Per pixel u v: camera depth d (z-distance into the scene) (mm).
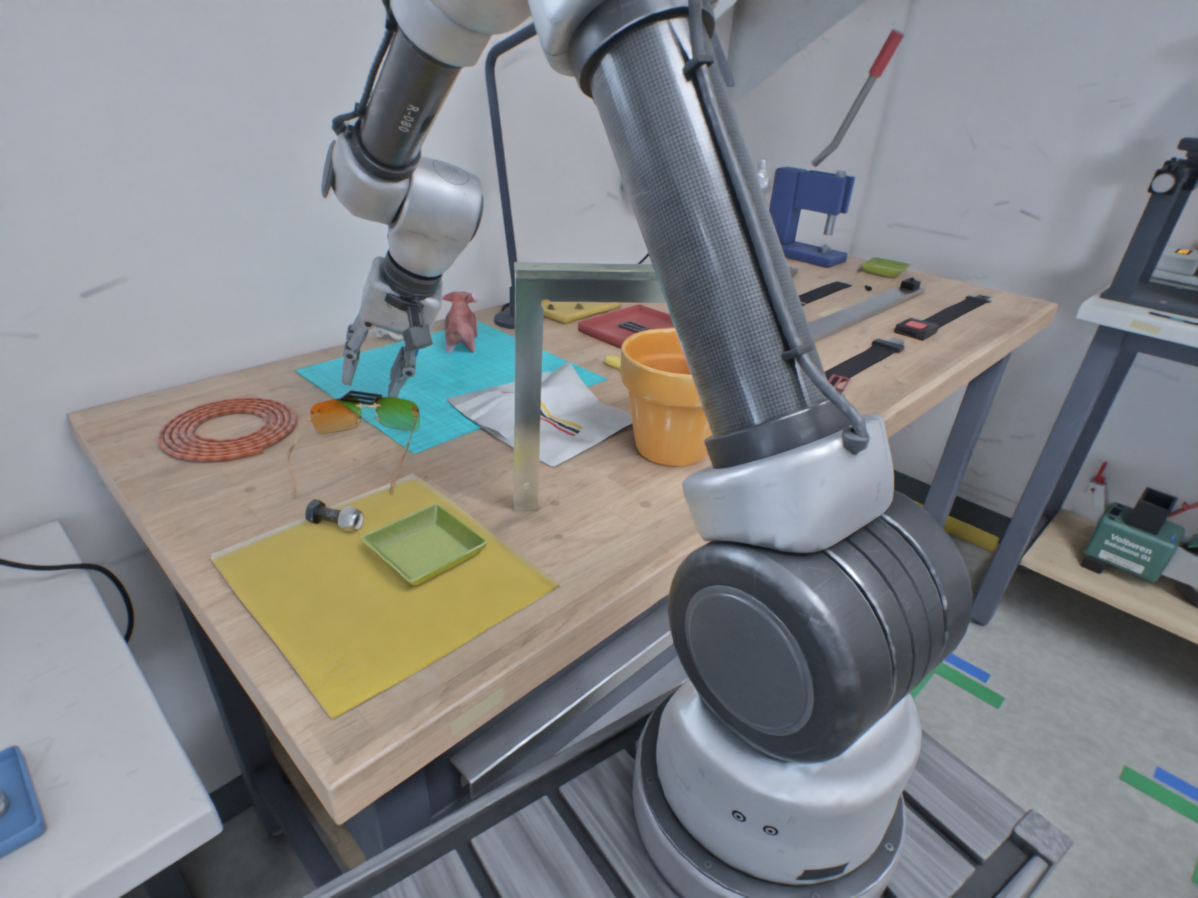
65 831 559
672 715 419
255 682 522
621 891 450
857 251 2222
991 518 2205
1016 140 1821
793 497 326
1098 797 1458
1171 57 1562
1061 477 1929
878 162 2085
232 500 722
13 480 866
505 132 1161
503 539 683
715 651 370
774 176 1763
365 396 926
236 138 887
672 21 334
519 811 484
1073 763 1527
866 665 315
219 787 1296
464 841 474
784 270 349
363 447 824
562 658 592
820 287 1452
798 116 1732
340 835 1099
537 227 1291
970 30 1811
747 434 343
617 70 342
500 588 619
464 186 682
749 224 333
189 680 1159
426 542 662
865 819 378
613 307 1282
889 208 2107
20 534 879
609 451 839
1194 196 1613
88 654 717
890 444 2368
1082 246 1797
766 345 339
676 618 395
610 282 611
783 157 1758
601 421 885
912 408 1006
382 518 701
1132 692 1707
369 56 961
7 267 780
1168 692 1711
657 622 790
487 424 871
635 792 473
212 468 772
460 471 787
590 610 602
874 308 1312
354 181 622
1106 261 1772
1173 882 1311
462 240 703
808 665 324
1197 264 1551
